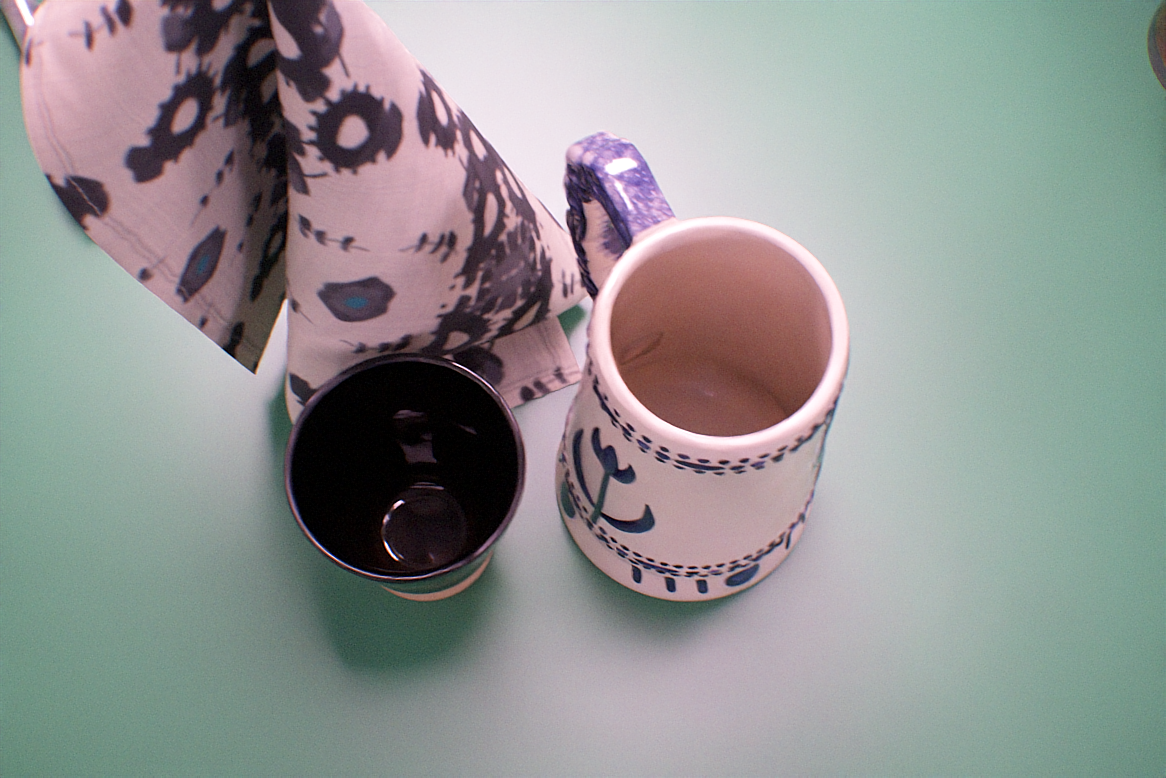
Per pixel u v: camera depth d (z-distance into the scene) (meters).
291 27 0.433
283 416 0.679
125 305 0.695
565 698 0.640
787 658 0.647
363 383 0.586
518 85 0.734
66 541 0.659
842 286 0.703
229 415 0.678
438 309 0.582
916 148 0.726
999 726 0.639
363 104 0.472
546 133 0.726
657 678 0.644
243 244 0.573
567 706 0.639
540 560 0.659
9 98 0.729
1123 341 0.696
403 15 0.746
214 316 0.576
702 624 0.651
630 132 0.727
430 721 0.637
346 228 0.513
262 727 0.635
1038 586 0.658
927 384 0.688
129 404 0.679
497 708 0.639
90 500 0.665
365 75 0.467
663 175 0.719
